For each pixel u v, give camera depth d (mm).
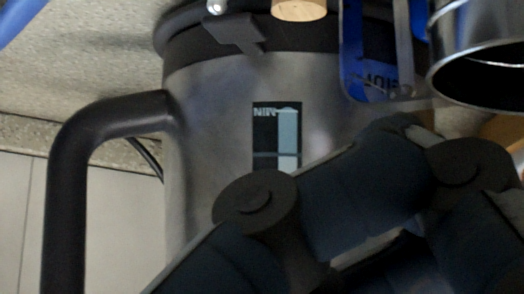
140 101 539
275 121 482
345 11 444
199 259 160
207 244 163
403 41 418
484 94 400
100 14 570
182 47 533
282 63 491
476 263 151
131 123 535
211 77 507
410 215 165
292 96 485
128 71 667
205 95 507
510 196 159
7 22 491
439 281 172
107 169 817
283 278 161
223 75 503
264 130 482
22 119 793
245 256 159
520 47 410
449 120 719
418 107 407
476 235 154
